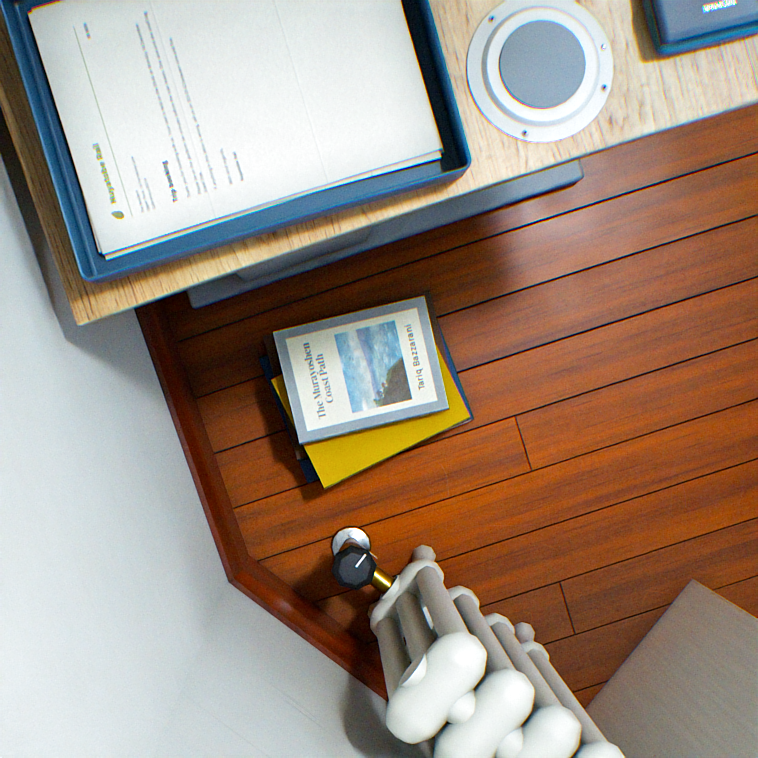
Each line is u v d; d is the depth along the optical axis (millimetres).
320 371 1719
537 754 1298
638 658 1882
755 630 1584
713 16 999
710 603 1771
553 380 1840
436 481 1875
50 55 1047
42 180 1080
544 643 1924
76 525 969
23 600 771
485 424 1857
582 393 1847
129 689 972
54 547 883
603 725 1833
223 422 1863
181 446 1705
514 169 1071
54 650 804
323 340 1711
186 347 1841
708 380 1835
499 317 1823
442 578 1770
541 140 1063
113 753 867
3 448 831
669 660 1771
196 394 1855
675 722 1620
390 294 1819
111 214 1075
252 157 1064
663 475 1866
